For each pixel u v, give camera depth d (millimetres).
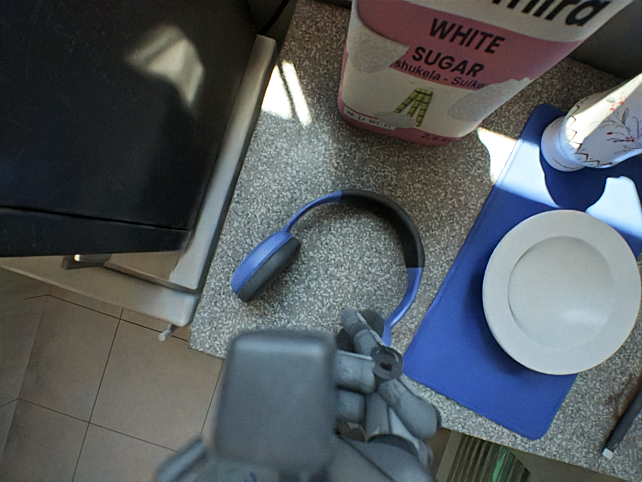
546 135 256
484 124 263
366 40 154
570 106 265
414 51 148
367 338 147
